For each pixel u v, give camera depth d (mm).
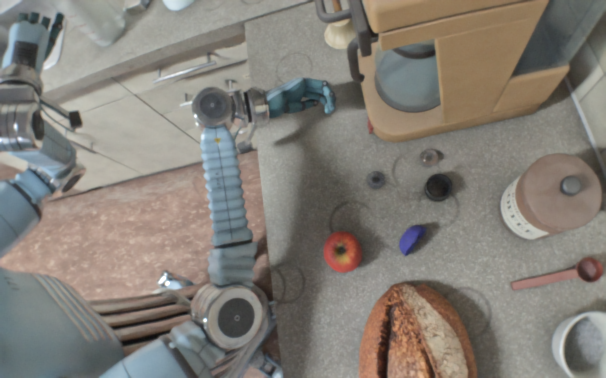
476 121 590
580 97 572
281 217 655
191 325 497
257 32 791
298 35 762
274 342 1471
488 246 560
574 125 578
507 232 559
